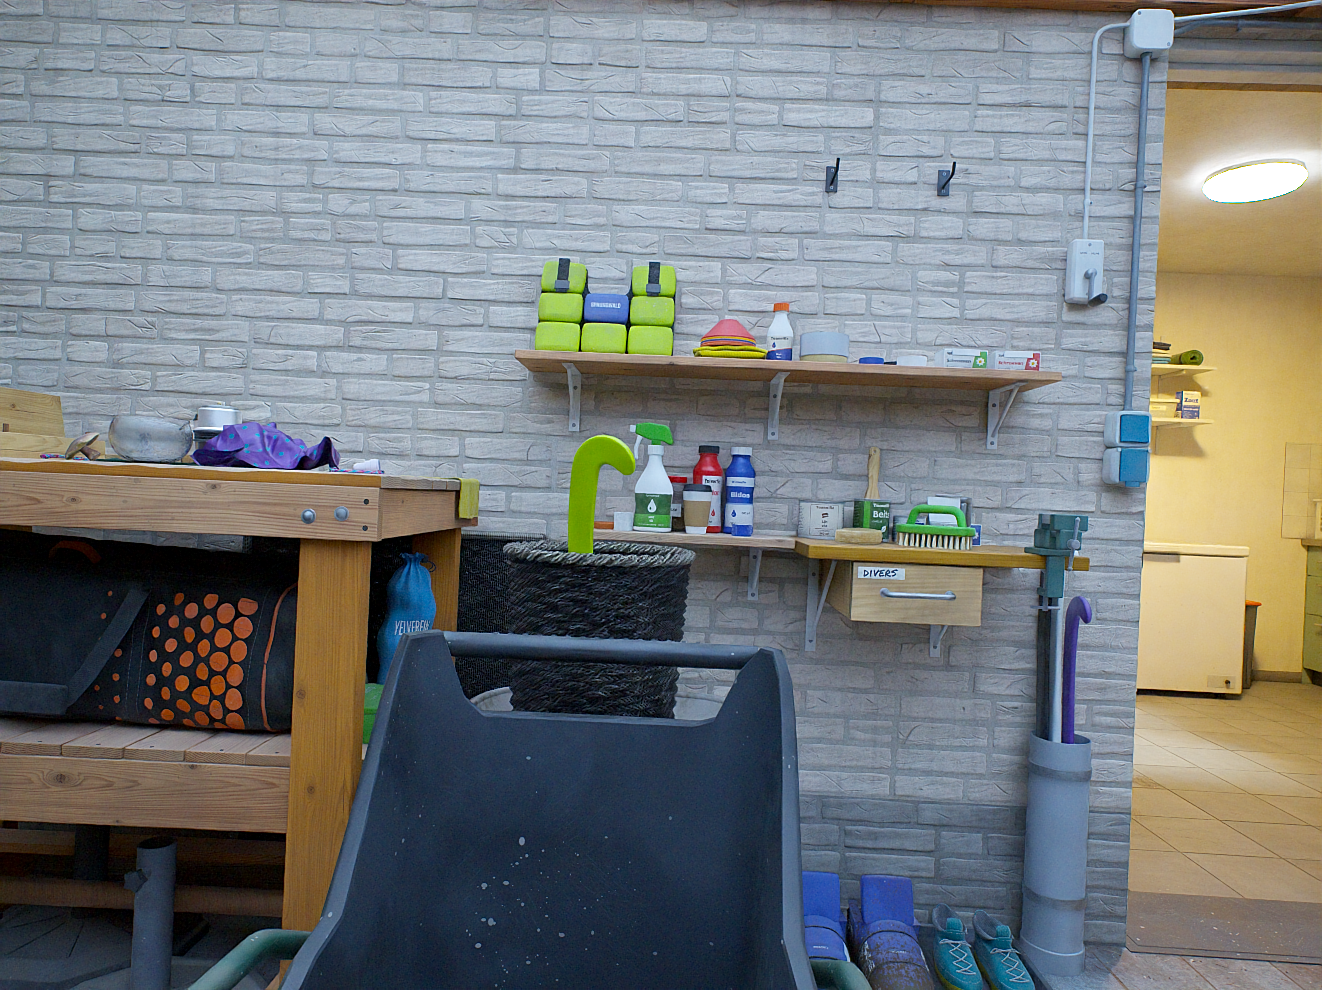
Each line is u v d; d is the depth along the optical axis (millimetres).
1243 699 4867
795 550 1840
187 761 1382
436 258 2042
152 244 2057
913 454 2021
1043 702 1958
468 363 2039
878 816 2022
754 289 2027
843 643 2024
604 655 1170
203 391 2052
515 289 2036
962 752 2020
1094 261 1967
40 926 1751
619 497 2034
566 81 2034
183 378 2055
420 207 2042
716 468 1954
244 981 1594
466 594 2030
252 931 1908
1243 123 3378
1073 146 2007
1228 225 4545
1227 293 5451
